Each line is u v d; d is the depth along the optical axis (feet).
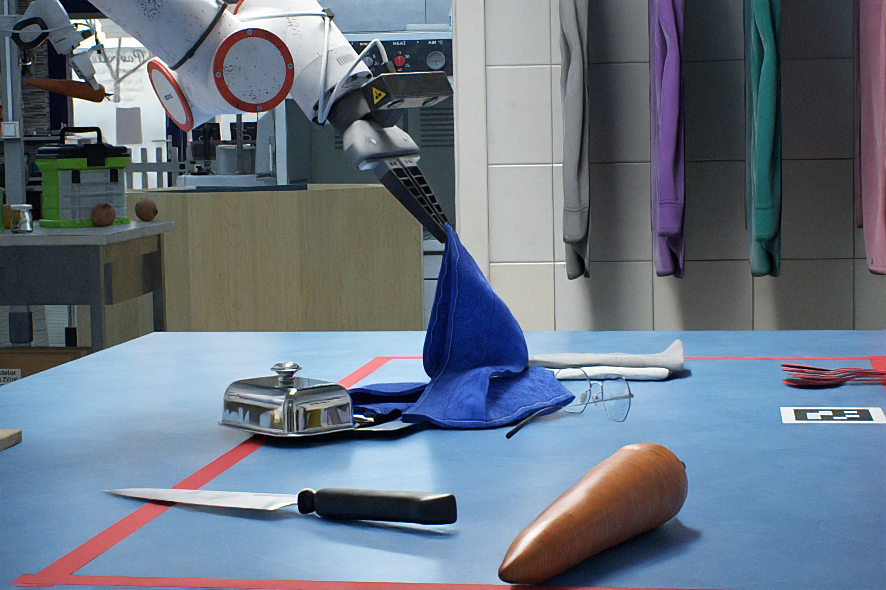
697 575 3.812
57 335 30.586
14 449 5.528
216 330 20.937
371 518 4.361
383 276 22.001
